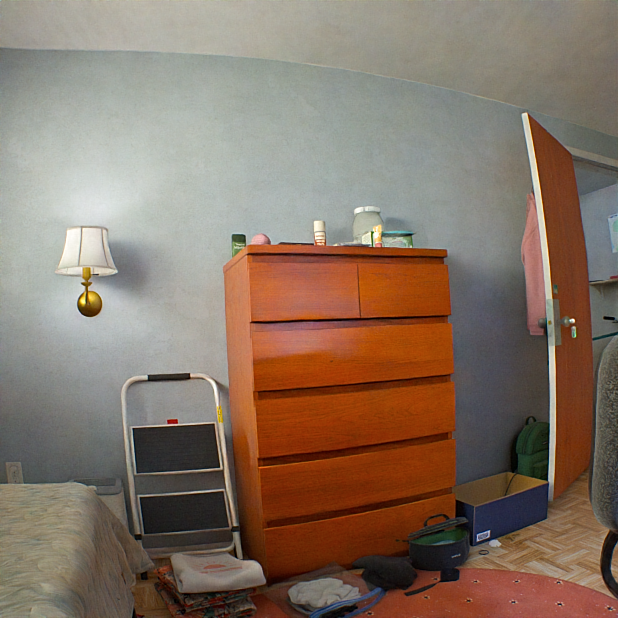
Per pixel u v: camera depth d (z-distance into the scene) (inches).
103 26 73.62
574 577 58.23
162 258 82.86
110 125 80.83
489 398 103.31
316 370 69.78
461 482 99.72
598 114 114.16
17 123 74.93
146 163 82.78
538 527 78.65
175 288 83.29
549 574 60.49
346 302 71.98
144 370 80.58
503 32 81.33
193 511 73.08
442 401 76.32
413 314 75.54
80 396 76.54
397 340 74.32
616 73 92.69
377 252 73.95
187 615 53.33
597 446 30.32
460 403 100.65
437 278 77.46
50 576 28.10
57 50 77.76
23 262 74.57
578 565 61.44
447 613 54.28
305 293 70.02
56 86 77.57
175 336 82.75
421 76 100.74
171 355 82.30
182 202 84.59
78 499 46.08
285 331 68.68
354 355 71.83
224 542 82.45
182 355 82.92
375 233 74.95
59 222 77.09
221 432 79.96
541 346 109.51
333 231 93.67
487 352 103.81
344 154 95.64
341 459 70.09
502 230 107.68
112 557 45.15
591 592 53.34
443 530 74.00
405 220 99.10
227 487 76.65
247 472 73.38
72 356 76.59
